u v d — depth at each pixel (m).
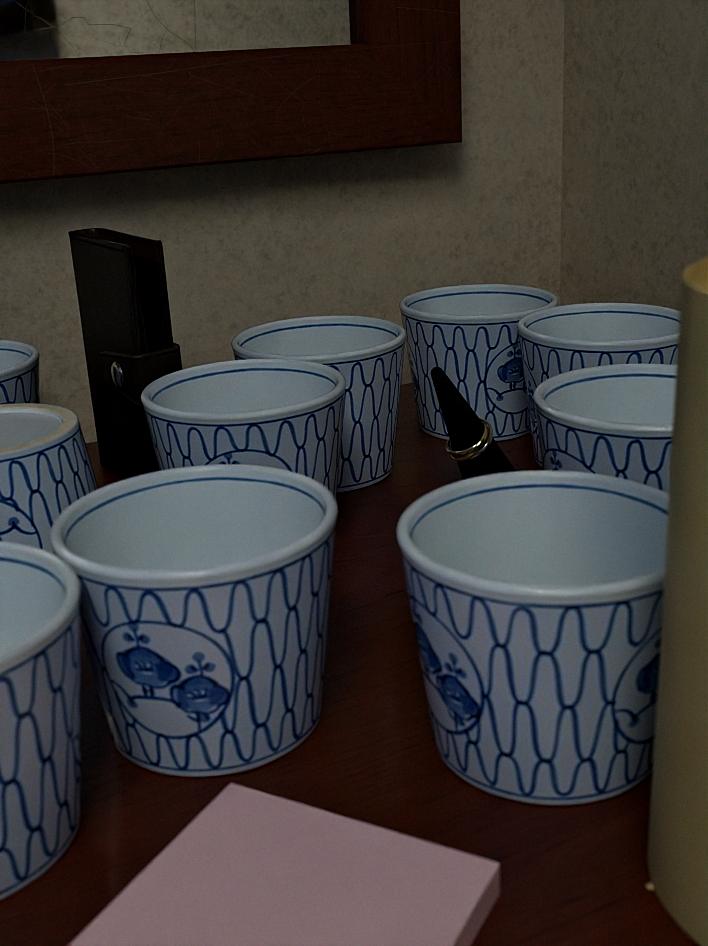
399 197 0.654
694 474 0.216
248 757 0.310
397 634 0.382
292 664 0.306
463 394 0.555
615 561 0.327
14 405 0.430
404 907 0.246
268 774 0.311
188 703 0.298
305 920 0.244
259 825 0.276
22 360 0.530
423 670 0.305
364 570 0.432
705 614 0.219
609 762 0.286
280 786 0.305
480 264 0.693
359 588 0.417
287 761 0.316
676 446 0.225
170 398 0.460
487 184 0.678
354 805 0.296
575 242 0.700
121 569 0.282
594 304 0.548
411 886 0.252
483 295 0.608
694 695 0.228
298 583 0.296
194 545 0.356
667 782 0.245
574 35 0.661
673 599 0.232
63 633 0.261
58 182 0.568
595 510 0.329
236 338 0.517
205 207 0.605
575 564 0.335
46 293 0.582
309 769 0.312
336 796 0.300
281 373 0.476
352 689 0.350
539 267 0.713
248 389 0.480
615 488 0.324
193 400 0.471
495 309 0.608
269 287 0.636
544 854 0.274
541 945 0.246
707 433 0.209
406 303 0.579
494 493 0.332
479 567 0.334
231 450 0.410
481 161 0.671
